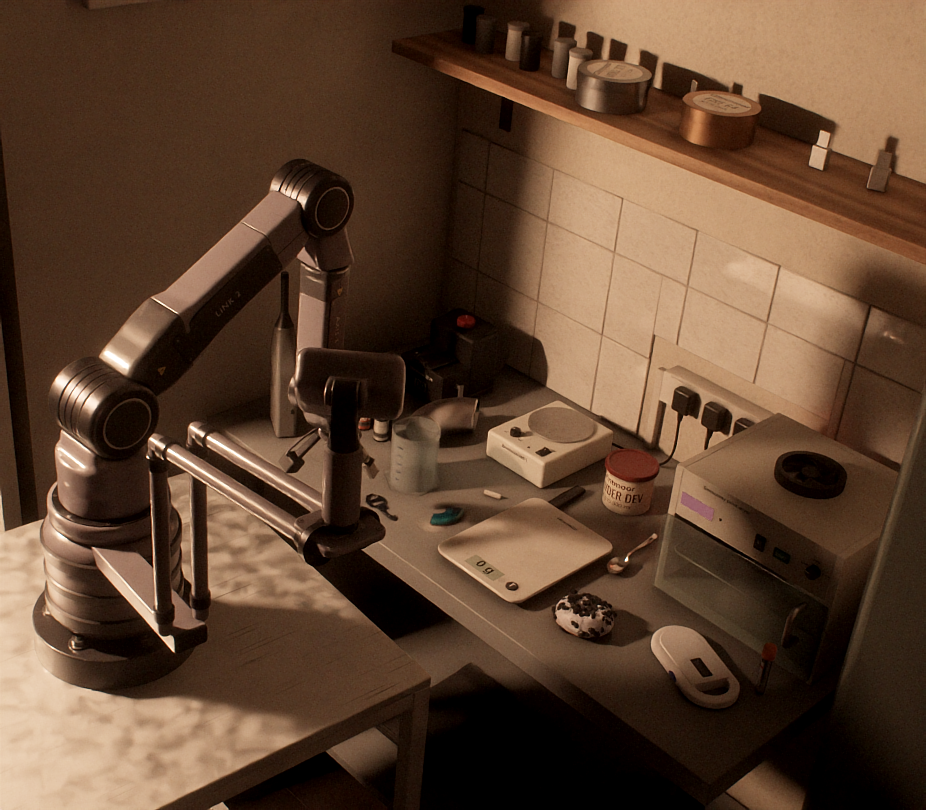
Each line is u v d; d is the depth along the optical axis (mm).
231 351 2283
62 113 1878
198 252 2145
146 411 1567
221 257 1617
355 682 1719
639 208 2173
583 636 1860
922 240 1639
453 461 2224
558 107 1969
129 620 1651
